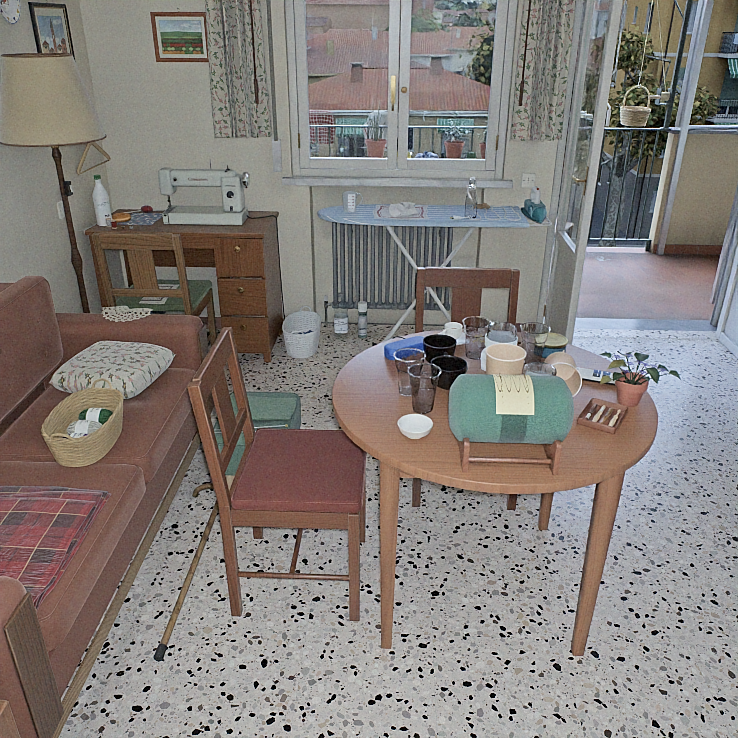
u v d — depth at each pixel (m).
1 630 1.492
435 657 2.118
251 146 3.886
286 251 4.148
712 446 3.184
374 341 4.223
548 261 4.117
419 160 3.892
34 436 2.415
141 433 2.439
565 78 3.573
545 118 3.616
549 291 4.152
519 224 3.422
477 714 1.944
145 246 3.253
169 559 2.501
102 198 3.648
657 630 2.216
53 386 2.754
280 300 4.206
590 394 2.062
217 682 2.035
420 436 1.812
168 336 2.882
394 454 1.771
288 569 2.457
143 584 2.389
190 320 2.931
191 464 3.040
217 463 1.993
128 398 2.589
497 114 3.766
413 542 2.588
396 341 2.303
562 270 3.914
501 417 1.648
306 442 2.324
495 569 2.461
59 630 1.729
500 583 2.399
